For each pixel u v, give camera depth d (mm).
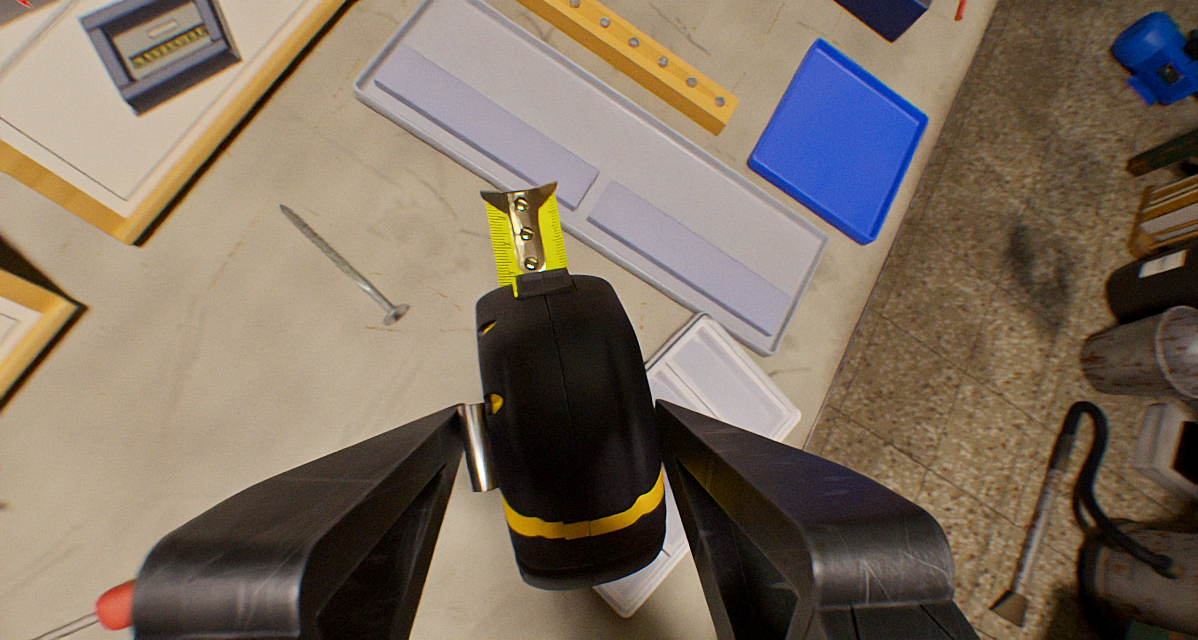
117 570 357
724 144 512
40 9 306
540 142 455
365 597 102
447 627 396
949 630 69
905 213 550
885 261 534
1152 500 1619
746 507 91
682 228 472
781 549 79
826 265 517
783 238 505
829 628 69
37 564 347
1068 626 1483
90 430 365
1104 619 1426
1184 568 1278
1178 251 1538
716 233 490
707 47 525
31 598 344
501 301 138
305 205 420
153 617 64
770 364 487
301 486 86
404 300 425
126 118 358
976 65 1733
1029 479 1529
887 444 1443
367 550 85
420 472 108
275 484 86
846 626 69
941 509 1450
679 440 125
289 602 65
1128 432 1639
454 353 428
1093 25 1892
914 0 530
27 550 347
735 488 95
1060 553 1514
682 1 527
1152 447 1589
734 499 95
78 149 344
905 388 1483
